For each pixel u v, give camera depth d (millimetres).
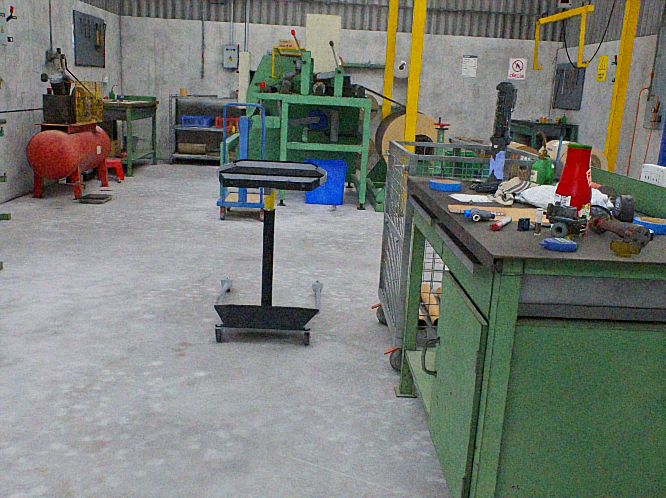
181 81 9517
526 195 1938
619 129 7219
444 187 2144
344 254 4781
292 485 1985
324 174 3360
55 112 6239
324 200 6750
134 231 5134
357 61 9533
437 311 2904
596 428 1500
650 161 6855
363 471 2079
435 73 9609
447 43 9515
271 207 3087
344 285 4029
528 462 1515
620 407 1490
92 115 6718
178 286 3832
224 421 2338
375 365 2884
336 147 6458
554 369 1462
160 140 9705
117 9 9153
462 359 1589
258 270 4250
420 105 9710
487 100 9725
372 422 2388
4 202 5978
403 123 6796
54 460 2046
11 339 2947
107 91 8857
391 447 2227
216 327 2997
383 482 2026
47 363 2724
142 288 3759
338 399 2550
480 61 9590
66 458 2060
